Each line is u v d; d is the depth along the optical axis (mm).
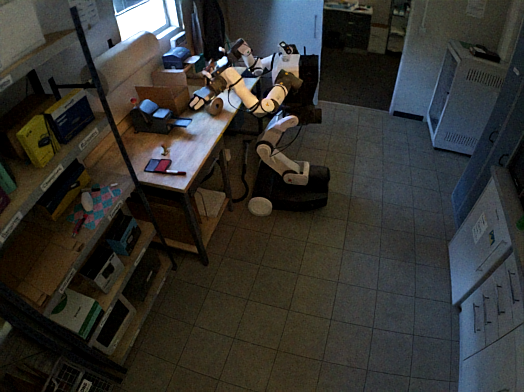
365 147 3229
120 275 1688
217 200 2480
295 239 2473
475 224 1841
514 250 1270
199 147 1918
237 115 3334
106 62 1335
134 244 1823
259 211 2628
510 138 1635
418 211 2591
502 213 1496
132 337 1834
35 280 1167
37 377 1414
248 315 2058
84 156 1799
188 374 1786
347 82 4289
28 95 1288
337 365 1781
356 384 1684
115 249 1751
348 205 2686
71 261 1227
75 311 1390
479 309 1549
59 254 1262
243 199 2774
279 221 2607
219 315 2066
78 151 1181
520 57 1472
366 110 3744
